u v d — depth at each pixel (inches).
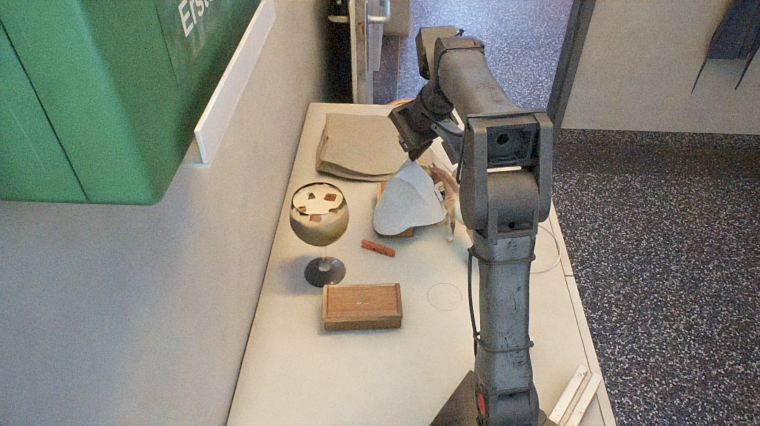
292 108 49.69
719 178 105.30
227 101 15.29
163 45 12.40
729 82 101.84
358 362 35.42
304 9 54.10
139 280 20.74
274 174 43.24
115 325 19.03
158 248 22.34
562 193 101.48
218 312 30.37
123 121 10.85
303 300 39.08
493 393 25.19
